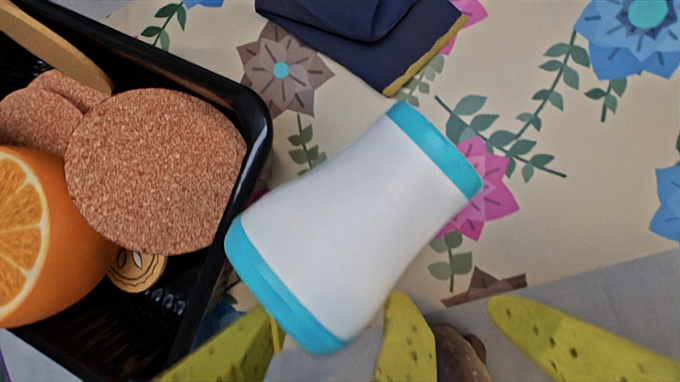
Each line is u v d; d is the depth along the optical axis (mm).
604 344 77
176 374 80
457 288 221
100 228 186
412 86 221
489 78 211
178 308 263
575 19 200
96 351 215
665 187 195
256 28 241
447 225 221
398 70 214
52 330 217
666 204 195
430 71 218
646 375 70
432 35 214
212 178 224
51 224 178
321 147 235
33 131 248
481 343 208
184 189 213
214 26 247
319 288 87
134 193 198
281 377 251
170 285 265
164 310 263
